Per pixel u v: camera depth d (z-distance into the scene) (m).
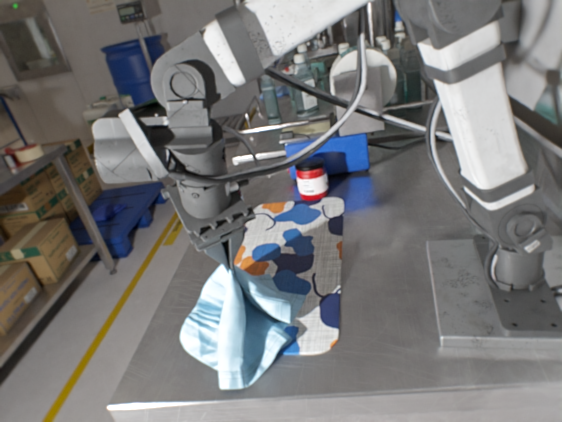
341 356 0.516
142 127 0.382
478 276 0.572
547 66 0.808
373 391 0.466
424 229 0.724
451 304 0.536
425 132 0.550
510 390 0.443
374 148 1.092
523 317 0.483
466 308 0.525
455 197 0.550
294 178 0.987
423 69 1.631
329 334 0.549
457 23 0.351
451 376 0.464
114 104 4.171
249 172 0.458
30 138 5.078
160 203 3.152
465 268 0.591
